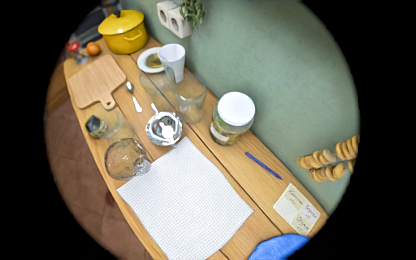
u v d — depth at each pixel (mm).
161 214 356
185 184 391
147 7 516
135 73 555
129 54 606
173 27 396
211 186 391
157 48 596
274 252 310
